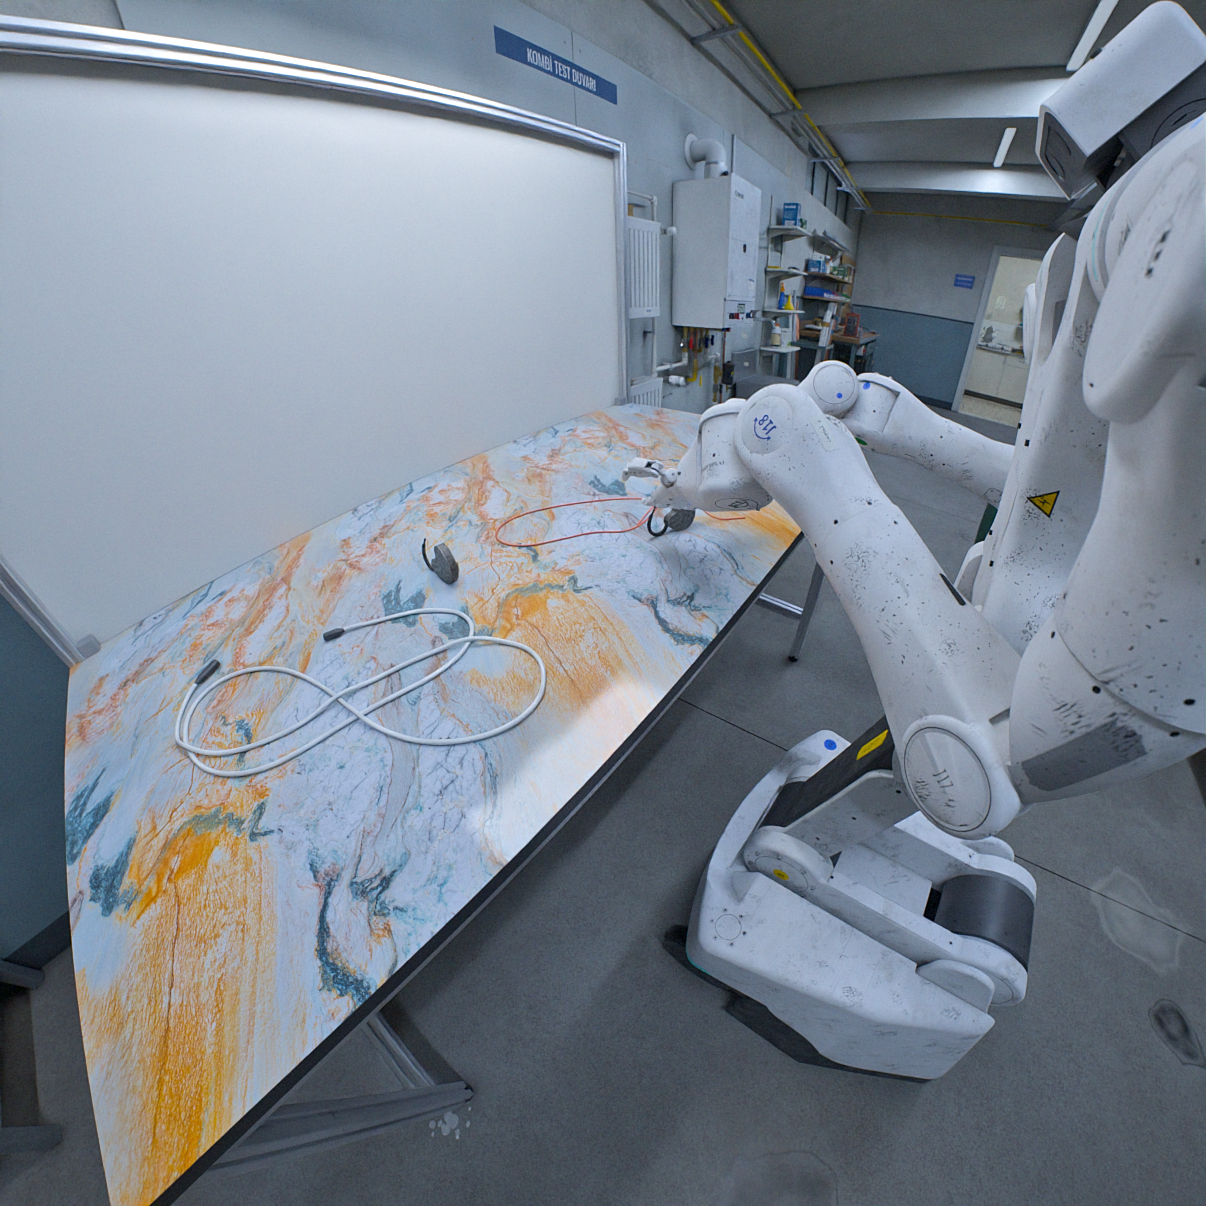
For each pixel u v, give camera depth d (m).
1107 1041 0.570
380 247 0.721
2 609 0.564
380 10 0.627
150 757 0.409
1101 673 0.134
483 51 0.831
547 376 1.223
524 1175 0.545
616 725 0.458
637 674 0.514
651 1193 0.520
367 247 0.702
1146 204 0.090
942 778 0.232
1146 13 0.104
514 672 0.523
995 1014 0.666
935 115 1.829
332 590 0.674
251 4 0.480
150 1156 0.156
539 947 0.900
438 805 0.387
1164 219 0.078
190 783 0.387
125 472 0.542
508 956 0.882
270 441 0.725
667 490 0.553
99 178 0.365
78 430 0.468
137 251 0.437
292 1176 0.507
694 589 0.637
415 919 0.303
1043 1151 0.469
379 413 0.886
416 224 0.750
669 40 1.269
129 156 0.377
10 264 0.335
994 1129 0.514
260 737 0.442
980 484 0.524
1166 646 0.109
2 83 0.254
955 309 4.472
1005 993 0.447
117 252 0.419
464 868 0.340
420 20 0.692
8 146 0.284
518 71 0.927
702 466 0.438
